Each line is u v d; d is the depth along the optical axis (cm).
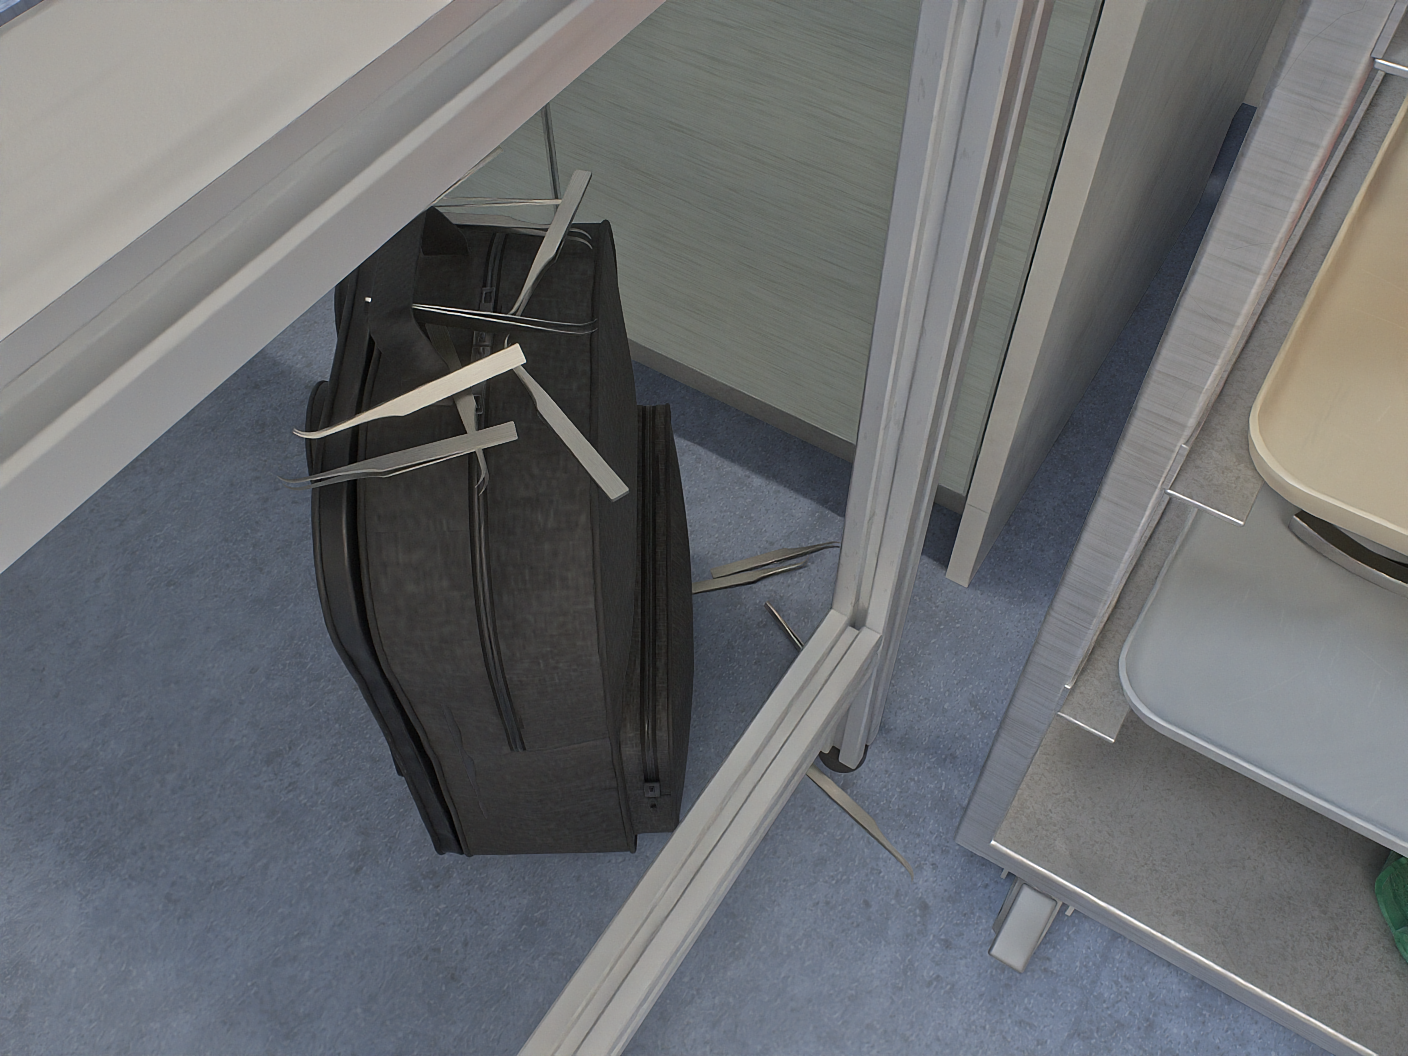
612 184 92.2
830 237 83.9
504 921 88.4
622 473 69.1
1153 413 43.9
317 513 60.5
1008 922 78.4
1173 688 61.3
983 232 53.0
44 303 13.6
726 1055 83.1
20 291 13.3
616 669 69.5
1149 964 86.3
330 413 62.9
